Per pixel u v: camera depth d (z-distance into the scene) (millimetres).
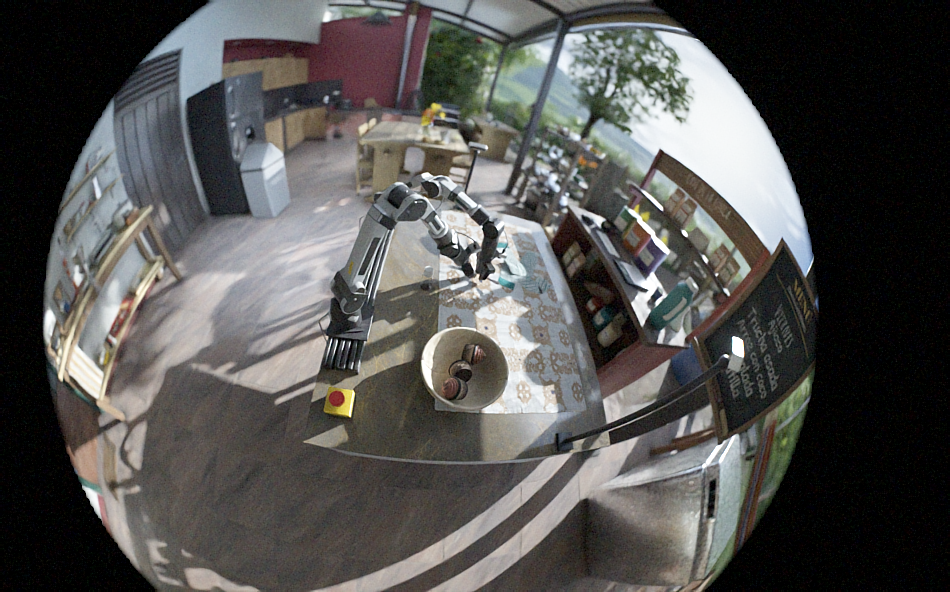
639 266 1028
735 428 290
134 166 583
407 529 915
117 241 569
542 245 1232
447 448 582
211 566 376
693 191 620
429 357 682
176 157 1153
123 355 883
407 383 674
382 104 3960
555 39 1188
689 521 283
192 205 1753
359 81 3409
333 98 3676
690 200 632
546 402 696
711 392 456
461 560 825
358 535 850
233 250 1810
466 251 818
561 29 1002
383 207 488
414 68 3230
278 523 776
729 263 445
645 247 973
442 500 1036
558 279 1076
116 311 819
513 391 706
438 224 609
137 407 755
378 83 3503
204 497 685
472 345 696
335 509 914
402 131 2203
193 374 1103
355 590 626
